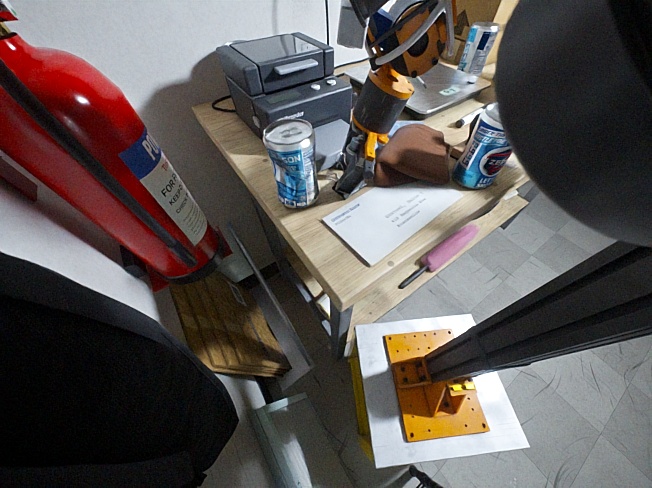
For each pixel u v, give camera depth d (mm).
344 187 370
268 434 612
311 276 1041
